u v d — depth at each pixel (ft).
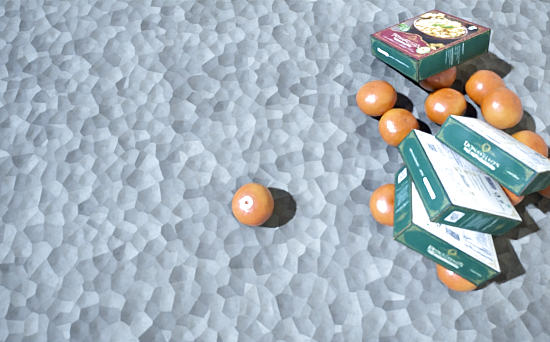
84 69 2.119
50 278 1.764
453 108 1.865
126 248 1.808
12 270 1.775
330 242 1.818
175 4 2.259
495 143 1.512
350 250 1.806
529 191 1.512
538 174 1.402
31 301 1.731
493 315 1.713
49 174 1.924
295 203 1.878
